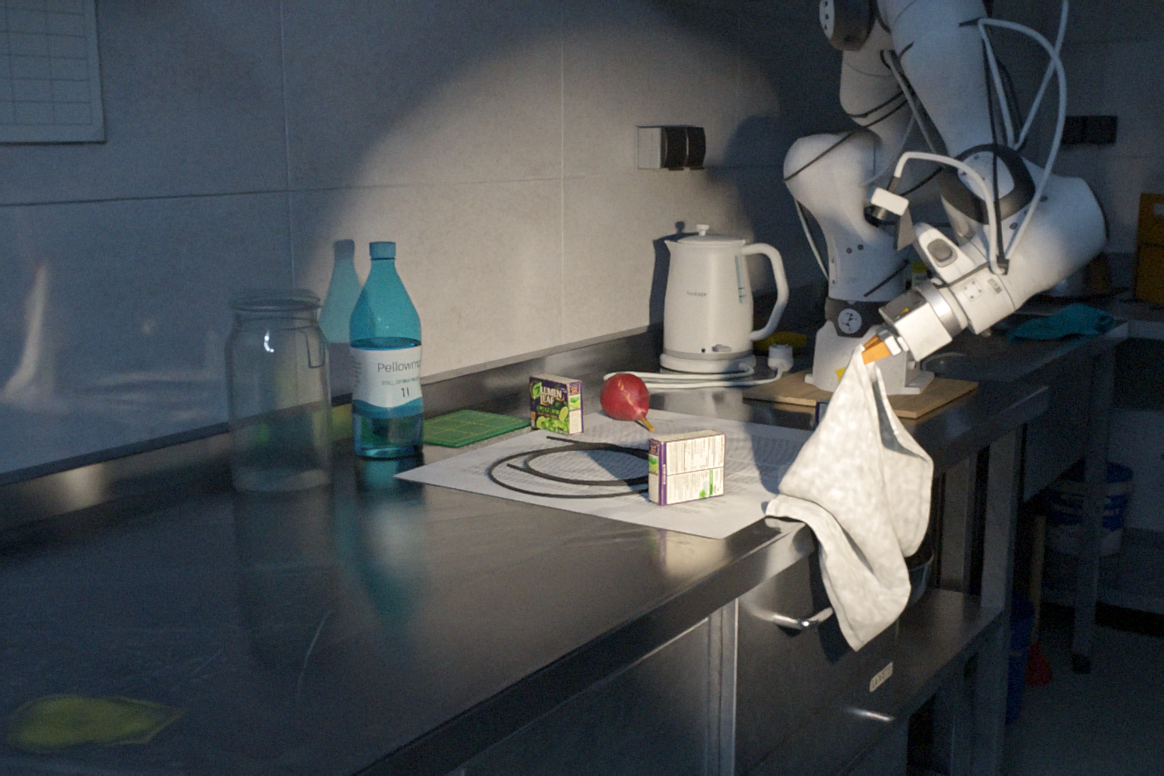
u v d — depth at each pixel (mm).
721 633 1332
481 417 1883
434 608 1140
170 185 1537
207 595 1173
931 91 1550
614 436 1772
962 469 2254
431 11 1871
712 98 2555
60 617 1121
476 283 2021
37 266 1408
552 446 1717
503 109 2029
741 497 1478
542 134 2118
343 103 1750
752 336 2257
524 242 2110
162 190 1529
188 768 856
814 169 1958
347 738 897
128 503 1463
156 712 938
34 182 1395
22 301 1398
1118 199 3622
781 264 2224
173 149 1535
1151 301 3308
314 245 1735
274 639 1072
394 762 877
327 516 1412
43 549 1303
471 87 1961
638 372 2244
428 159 1900
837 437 1411
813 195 1975
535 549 1299
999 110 3396
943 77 1533
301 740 895
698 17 2478
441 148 1921
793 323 2896
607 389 1847
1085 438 2896
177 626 1100
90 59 1428
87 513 1425
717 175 2605
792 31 2803
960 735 2375
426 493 1500
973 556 3399
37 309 1414
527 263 2123
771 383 2091
